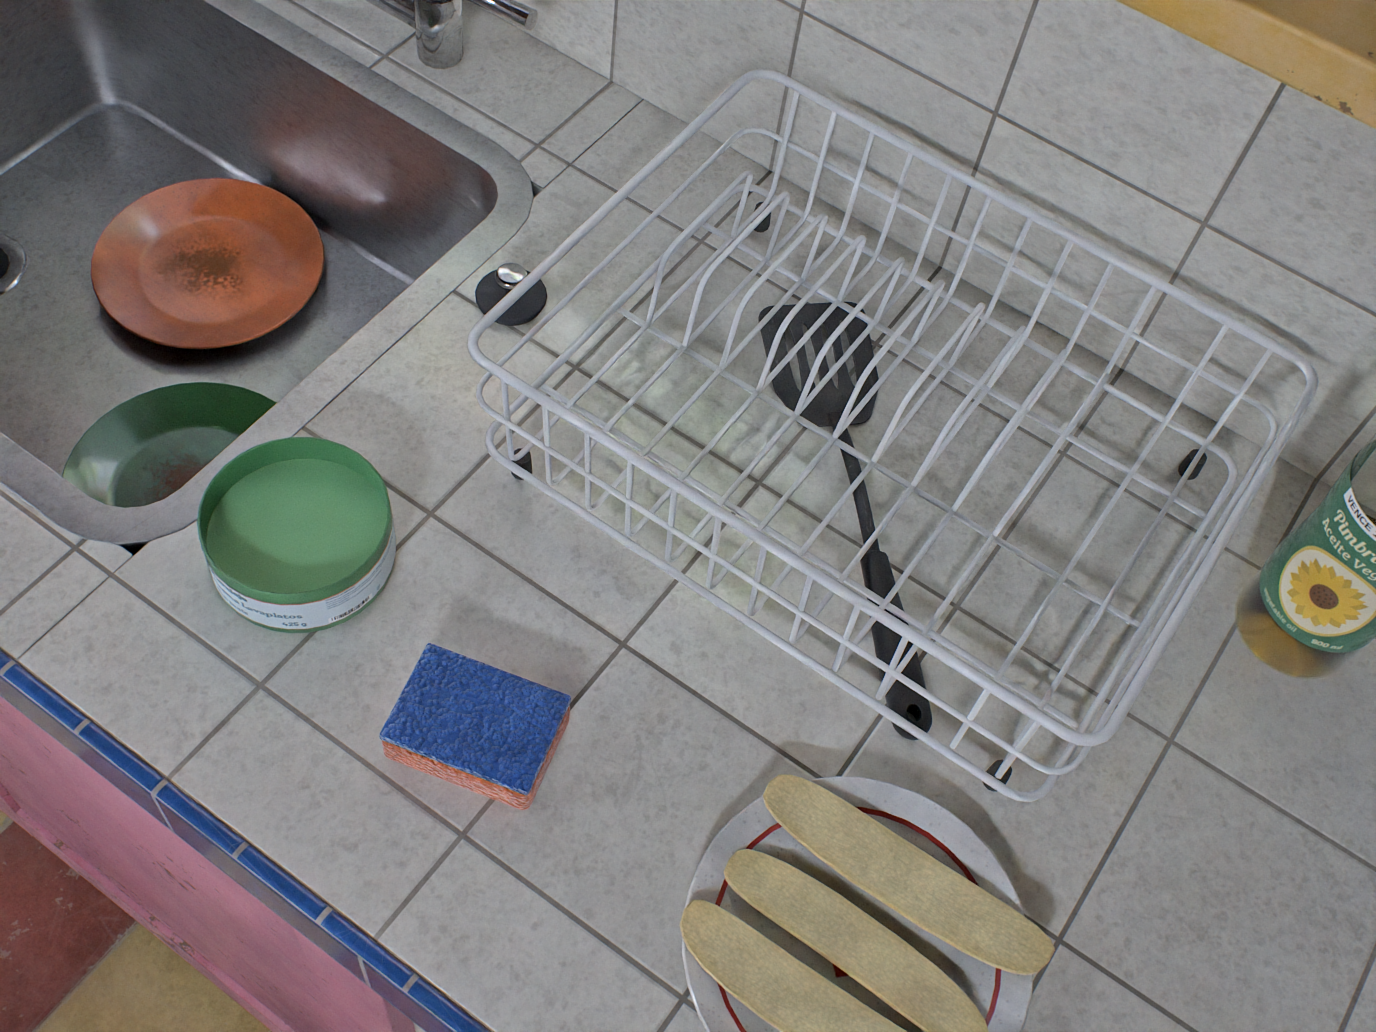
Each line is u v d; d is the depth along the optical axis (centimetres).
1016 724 88.4
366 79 112.6
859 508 93.6
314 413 95.6
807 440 98.3
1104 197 94.8
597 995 77.6
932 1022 76.6
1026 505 97.2
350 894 79.2
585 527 93.0
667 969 78.6
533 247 105.2
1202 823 86.1
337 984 98.5
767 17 101.1
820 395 99.9
